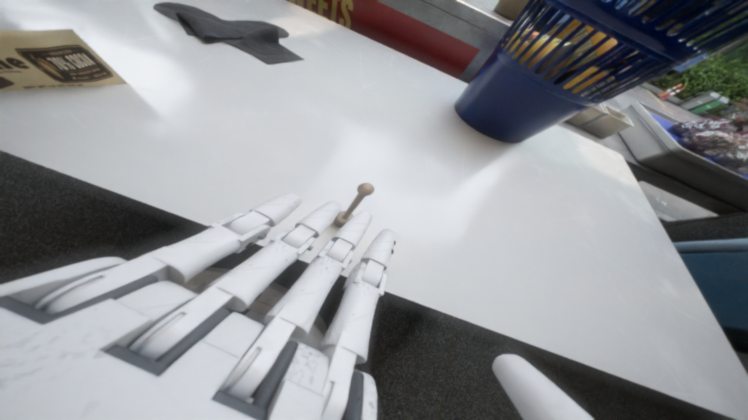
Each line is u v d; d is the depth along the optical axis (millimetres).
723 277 506
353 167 260
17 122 179
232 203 193
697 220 749
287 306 50
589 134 784
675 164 723
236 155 222
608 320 242
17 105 186
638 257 326
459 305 201
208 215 181
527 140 446
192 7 355
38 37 169
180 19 318
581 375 889
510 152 396
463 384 749
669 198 2221
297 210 207
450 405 704
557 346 206
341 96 339
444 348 796
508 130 374
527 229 289
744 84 5842
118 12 296
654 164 749
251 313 392
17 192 690
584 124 794
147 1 331
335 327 54
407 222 237
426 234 236
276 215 77
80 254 650
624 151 790
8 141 169
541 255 269
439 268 216
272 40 359
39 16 251
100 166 178
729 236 732
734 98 6330
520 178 355
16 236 631
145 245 709
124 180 177
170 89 246
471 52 550
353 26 585
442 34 535
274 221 77
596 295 258
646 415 874
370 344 736
